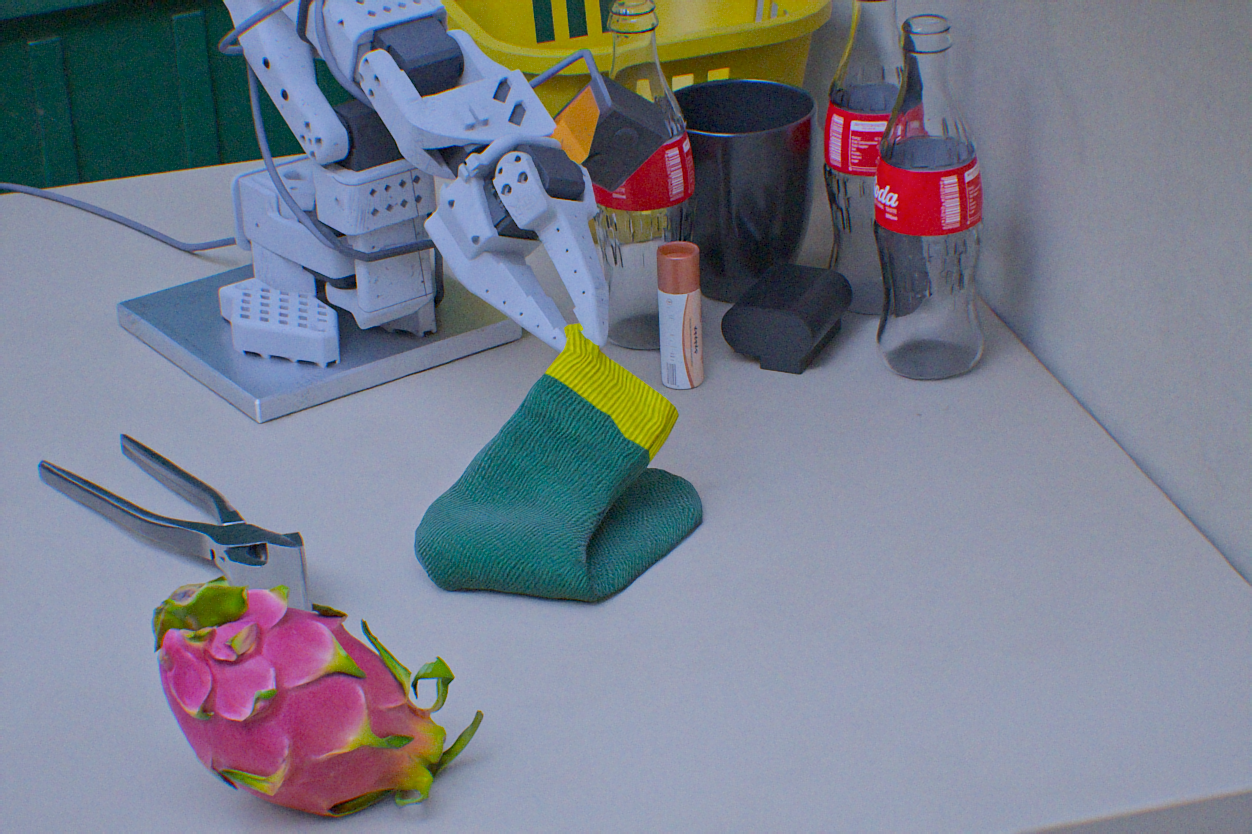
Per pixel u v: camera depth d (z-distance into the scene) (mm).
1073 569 1271
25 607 1285
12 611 1283
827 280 1478
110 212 1679
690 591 1270
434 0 1373
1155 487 1334
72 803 1145
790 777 1138
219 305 1533
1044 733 1157
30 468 1405
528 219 1304
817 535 1309
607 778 1143
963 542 1297
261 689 1081
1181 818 1116
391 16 1360
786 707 1183
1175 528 1299
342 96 1981
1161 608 1238
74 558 1323
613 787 1137
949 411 1413
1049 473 1351
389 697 1113
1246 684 1182
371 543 1322
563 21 1724
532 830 1114
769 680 1202
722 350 1486
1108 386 1392
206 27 1927
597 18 1731
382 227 1420
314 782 1101
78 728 1194
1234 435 1260
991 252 1522
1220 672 1191
